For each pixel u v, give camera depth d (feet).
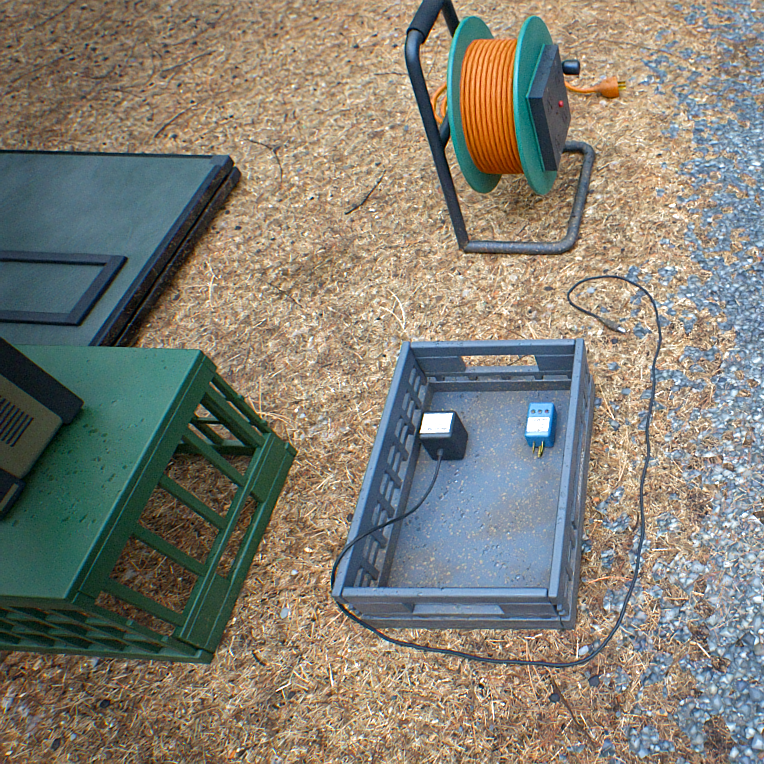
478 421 3.571
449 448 3.343
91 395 2.783
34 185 4.602
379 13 6.001
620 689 2.850
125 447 2.635
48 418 2.595
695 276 4.100
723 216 4.370
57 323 3.862
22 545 2.430
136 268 4.107
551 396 3.633
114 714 2.901
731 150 4.724
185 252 4.352
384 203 4.612
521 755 2.734
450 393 3.679
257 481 3.263
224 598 3.064
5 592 2.336
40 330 3.871
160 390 2.778
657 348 3.803
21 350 2.938
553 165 4.032
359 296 4.155
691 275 4.106
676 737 2.740
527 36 3.685
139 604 2.623
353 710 2.861
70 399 2.668
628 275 4.133
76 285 4.055
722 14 5.694
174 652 2.938
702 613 3.003
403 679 2.918
